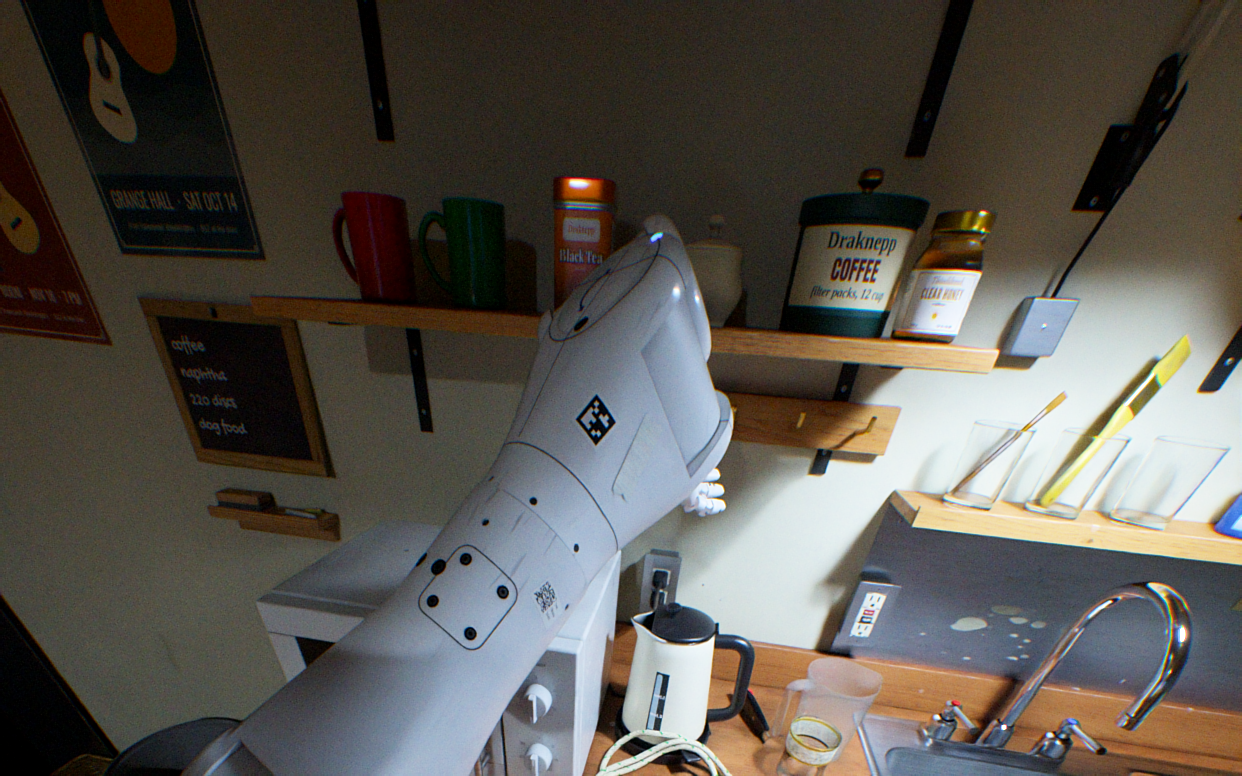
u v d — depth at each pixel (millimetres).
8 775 1986
